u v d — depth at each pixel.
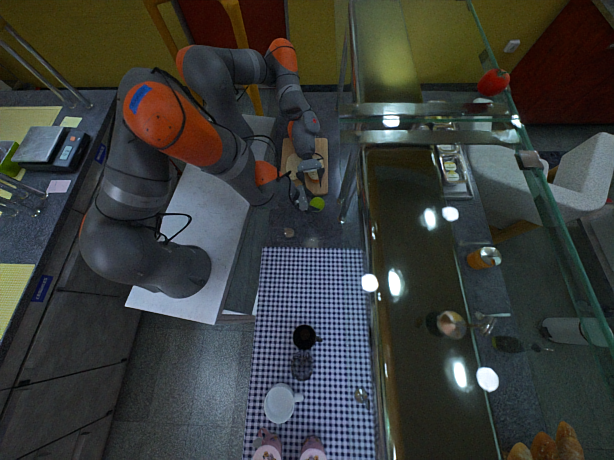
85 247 0.583
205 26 2.107
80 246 0.596
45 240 1.072
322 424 0.804
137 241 0.617
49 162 1.165
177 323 1.766
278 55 1.058
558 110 2.095
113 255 0.581
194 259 0.912
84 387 1.284
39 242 1.069
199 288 0.955
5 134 1.329
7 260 1.042
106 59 2.360
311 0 1.866
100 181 1.360
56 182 1.191
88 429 1.312
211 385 1.607
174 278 0.823
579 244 1.877
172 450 1.483
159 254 0.678
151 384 1.623
